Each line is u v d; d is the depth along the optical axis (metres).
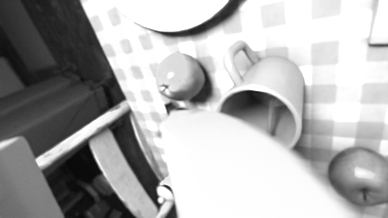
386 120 0.219
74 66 1.818
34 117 1.225
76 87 1.535
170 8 0.253
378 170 0.200
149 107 0.412
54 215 0.076
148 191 2.634
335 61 0.213
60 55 1.876
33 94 1.431
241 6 0.228
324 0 0.190
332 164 0.237
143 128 0.465
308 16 0.203
